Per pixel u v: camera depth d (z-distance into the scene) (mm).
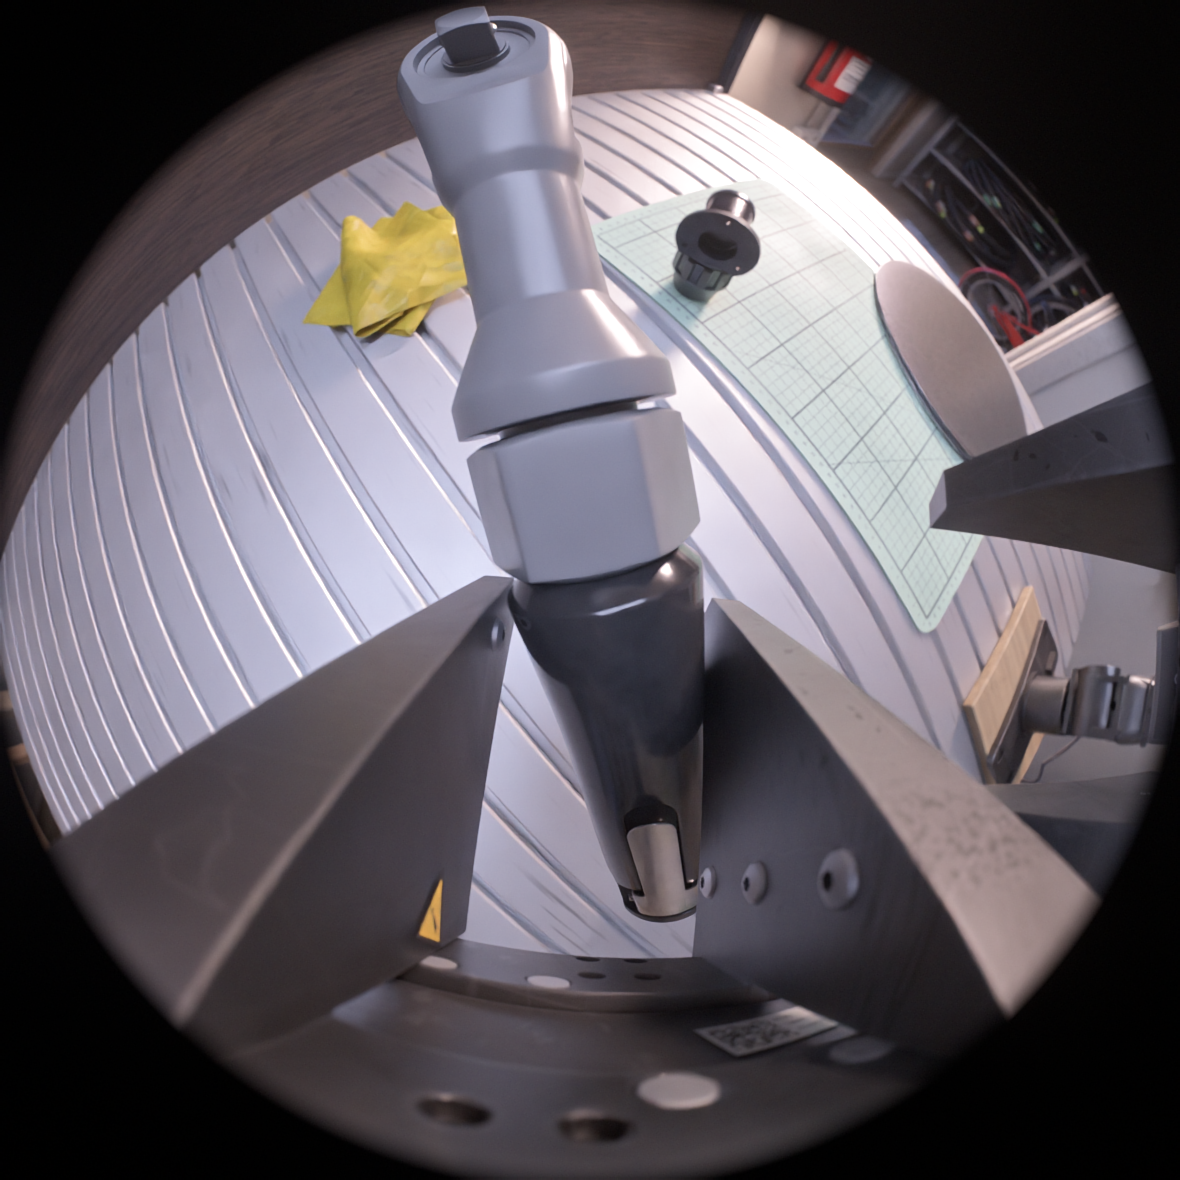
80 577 216
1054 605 347
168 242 186
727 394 302
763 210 326
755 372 300
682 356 296
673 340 307
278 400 257
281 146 190
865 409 312
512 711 274
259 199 236
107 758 207
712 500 289
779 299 312
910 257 363
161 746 222
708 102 358
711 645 92
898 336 320
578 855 260
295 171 235
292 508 266
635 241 300
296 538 255
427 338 286
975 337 355
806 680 55
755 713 62
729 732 73
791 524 295
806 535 296
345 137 234
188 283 248
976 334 356
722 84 346
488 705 80
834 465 302
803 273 321
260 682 242
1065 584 356
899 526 306
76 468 218
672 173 320
